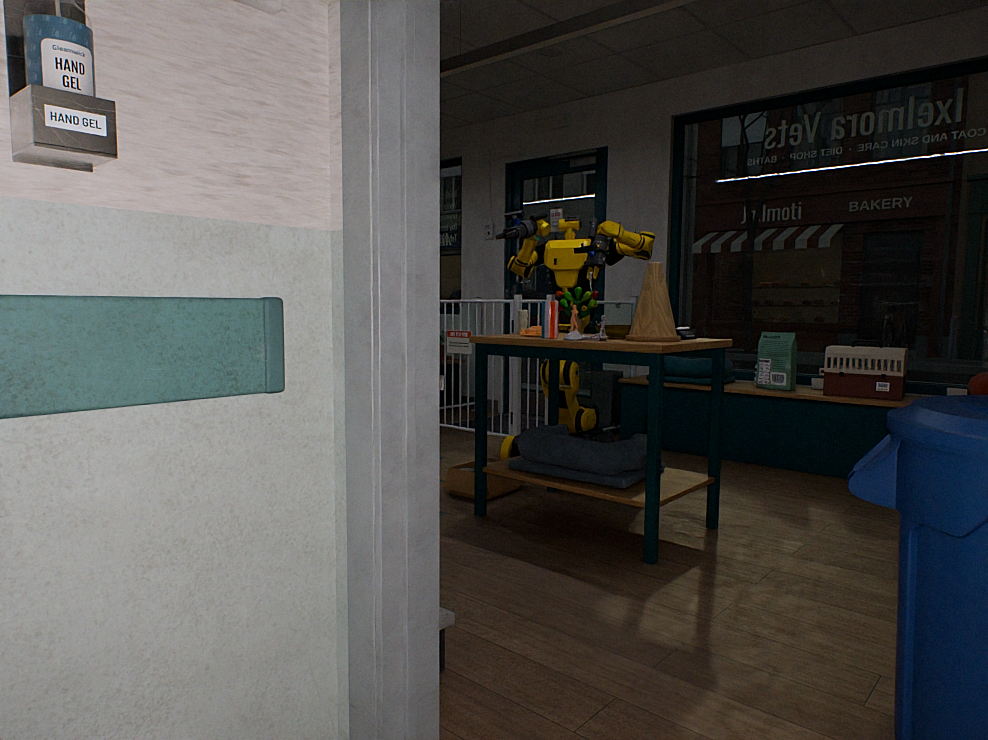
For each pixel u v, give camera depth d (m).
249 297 1.001
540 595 2.203
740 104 4.443
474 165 5.934
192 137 0.923
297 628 1.104
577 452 2.743
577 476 2.767
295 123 1.038
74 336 0.813
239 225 0.982
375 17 0.987
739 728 1.515
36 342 0.784
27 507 0.808
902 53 3.789
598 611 2.091
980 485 1.169
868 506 3.222
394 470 1.071
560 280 3.736
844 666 1.781
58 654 0.844
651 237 3.406
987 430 1.173
